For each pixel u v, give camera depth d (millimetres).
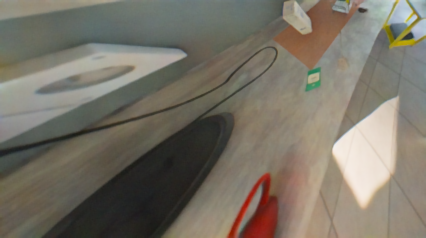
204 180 314
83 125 341
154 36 324
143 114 372
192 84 401
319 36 523
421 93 1053
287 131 333
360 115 956
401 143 883
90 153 358
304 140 321
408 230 756
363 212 769
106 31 294
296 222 275
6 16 256
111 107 347
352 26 564
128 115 357
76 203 337
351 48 480
